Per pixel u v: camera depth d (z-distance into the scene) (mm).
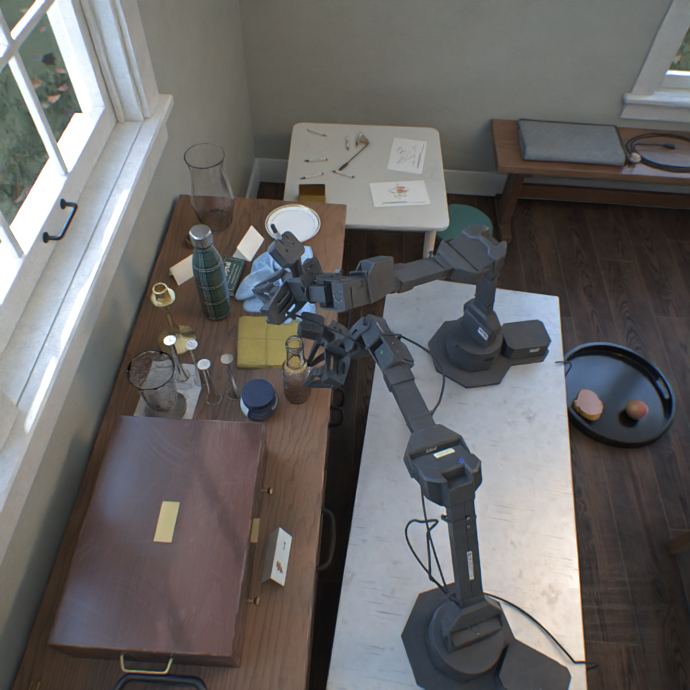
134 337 1404
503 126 2630
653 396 2330
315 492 1187
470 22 2356
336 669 1088
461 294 1627
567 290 2663
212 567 978
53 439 1099
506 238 2807
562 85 2541
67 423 1150
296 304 1043
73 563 978
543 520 1259
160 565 979
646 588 1914
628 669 1776
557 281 2694
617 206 3006
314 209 1679
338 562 1944
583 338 2505
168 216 1673
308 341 1406
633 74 2478
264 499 1177
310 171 2337
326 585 1902
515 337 1477
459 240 1145
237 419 1281
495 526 1250
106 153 1351
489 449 1354
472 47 2437
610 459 2179
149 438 1113
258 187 3028
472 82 2560
